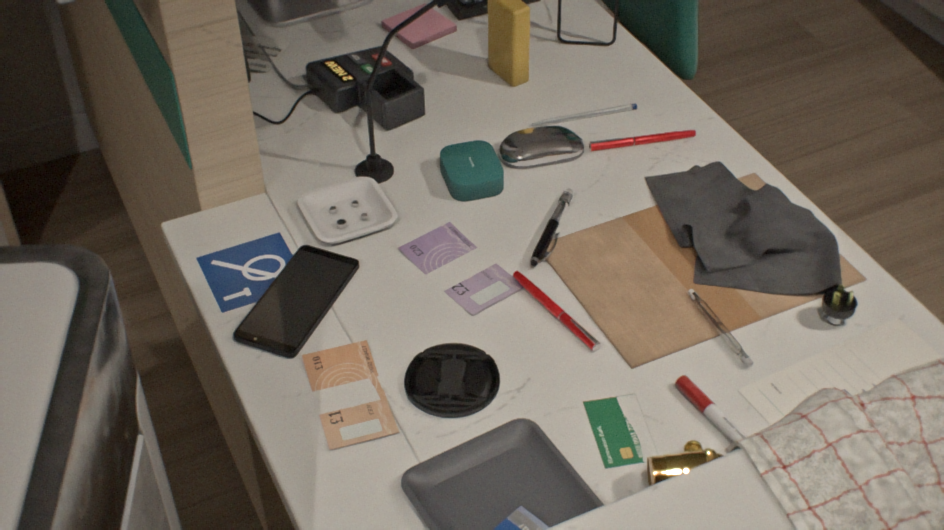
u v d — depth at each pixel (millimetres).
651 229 1449
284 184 1525
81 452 918
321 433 1234
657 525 955
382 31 1780
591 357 1305
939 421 1020
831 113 2881
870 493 956
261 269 1412
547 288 1383
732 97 2934
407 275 1402
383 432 1230
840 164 2741
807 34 3131
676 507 967
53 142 2765
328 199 1495
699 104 1638
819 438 998
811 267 1382
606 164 1546
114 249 2565
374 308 1364
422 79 1689
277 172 1543
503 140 1560
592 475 1192
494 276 1398
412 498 1157
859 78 2984
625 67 1704
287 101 1655
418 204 1494
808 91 2948
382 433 1229
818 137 2814
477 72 1700
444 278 1398
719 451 1211
